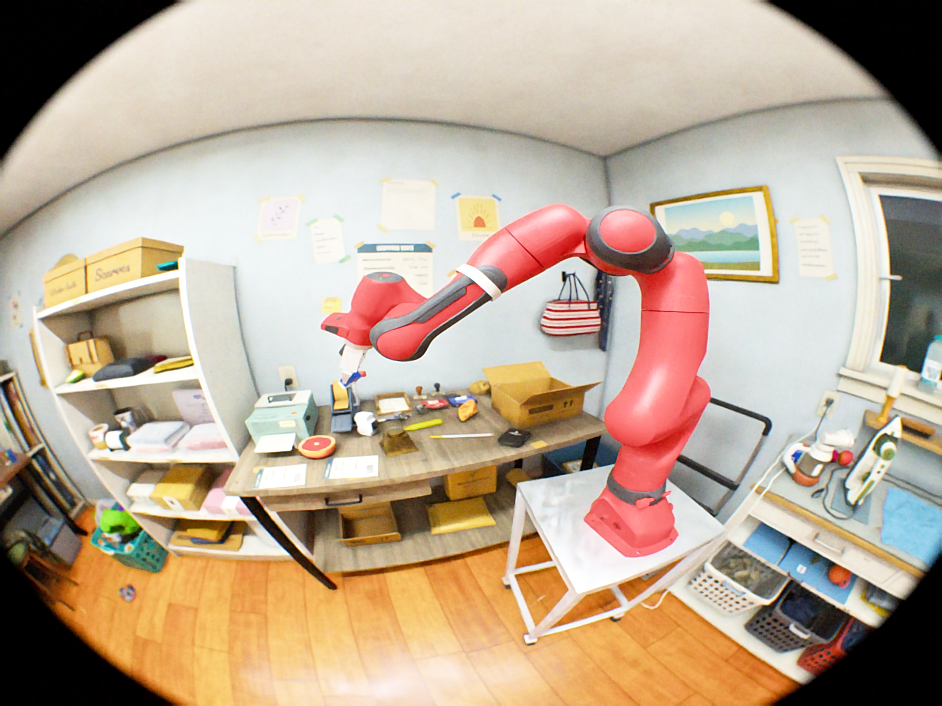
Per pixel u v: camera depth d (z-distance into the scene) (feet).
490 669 1.322
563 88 2.007
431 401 3.770
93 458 1.437
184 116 1.171
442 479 4.901
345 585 2.699
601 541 1.407
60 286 0.989
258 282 3.023
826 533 0.717
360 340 1.819
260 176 2.525
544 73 1.719
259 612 1.711
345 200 3.085
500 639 1.856
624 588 2.484
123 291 1.518
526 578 2.998
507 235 1.318
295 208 2.884
